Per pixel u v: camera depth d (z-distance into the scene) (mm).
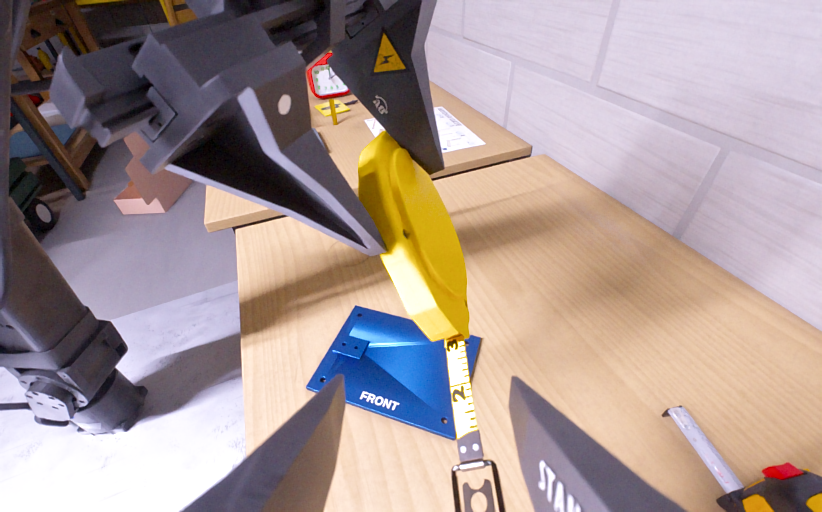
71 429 433
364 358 395
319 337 427
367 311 444
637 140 542
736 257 458
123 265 1745
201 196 2189
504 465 315
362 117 939
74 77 77
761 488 249
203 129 103
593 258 501
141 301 1558
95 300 1578
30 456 412
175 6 4377
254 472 62
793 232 398
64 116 87
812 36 344
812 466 301
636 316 424
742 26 391
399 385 369
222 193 689
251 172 138
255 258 541
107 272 1713
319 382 377
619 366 378
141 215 2068
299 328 439
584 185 640
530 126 760
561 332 413
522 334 414
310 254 541
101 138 90
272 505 58
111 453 409
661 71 482
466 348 397
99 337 362
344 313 452
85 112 85
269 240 572
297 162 113
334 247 550
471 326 427
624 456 315
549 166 696
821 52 341
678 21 447
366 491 306
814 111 357
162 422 433
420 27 166
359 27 174
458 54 948
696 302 435
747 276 452
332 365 391
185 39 83
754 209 426
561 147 693
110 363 381
